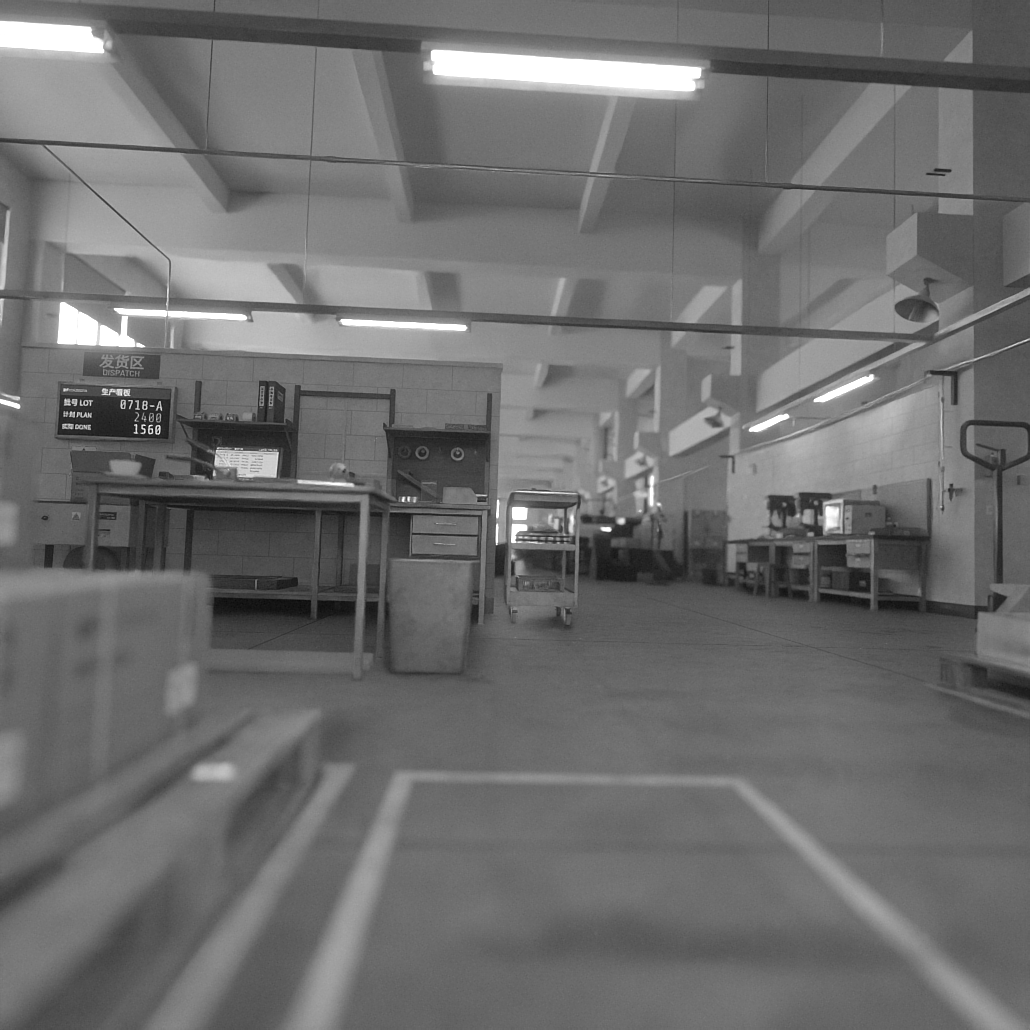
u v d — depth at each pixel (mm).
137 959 772
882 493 7775
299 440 5299
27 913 646
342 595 4492
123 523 4533
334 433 5315
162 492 2505
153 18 2688
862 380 7512
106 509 4533
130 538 4554
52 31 2658
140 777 1022
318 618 4515
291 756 1329
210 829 887
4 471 1268
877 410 7993
